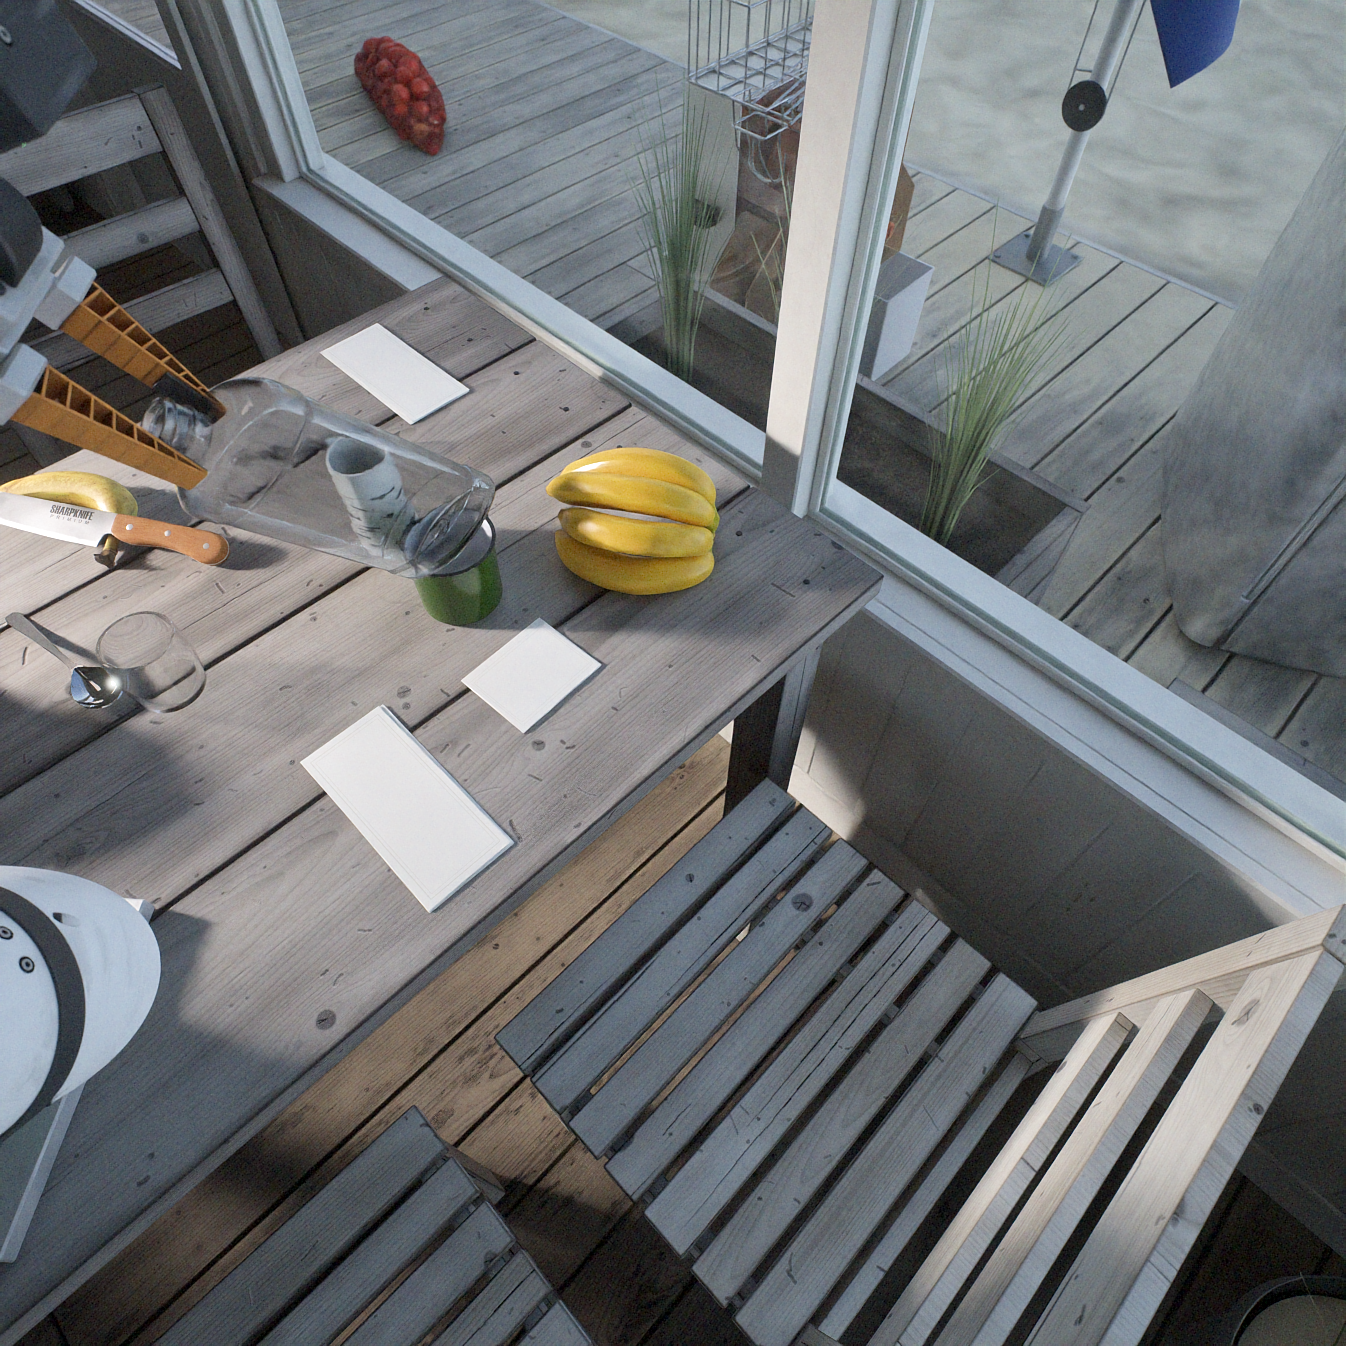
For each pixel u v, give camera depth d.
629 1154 0.874
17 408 0.370
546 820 0.748
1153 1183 0.514
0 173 1.165
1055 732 0.998
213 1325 0.795
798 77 1.629
